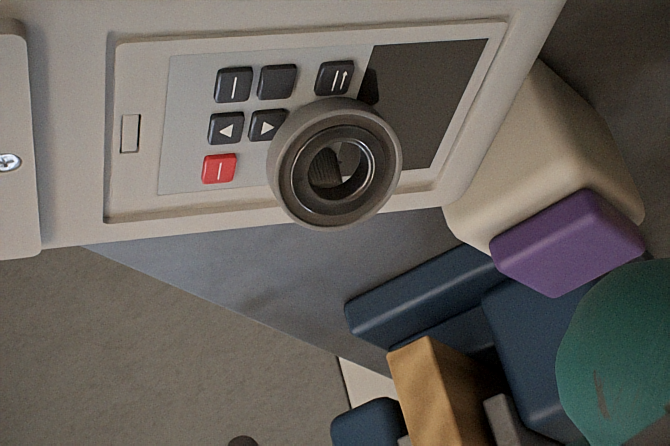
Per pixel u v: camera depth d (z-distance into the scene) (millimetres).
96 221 256
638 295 100
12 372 1181
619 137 475
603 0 387
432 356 490
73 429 1105
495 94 251
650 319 97
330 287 533
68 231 257
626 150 487
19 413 1155
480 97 251
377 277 536
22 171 225
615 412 99
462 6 220
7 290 1229
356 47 225
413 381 490
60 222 253
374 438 532
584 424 102
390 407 536
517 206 386
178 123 232
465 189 289
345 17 218
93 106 219
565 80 426
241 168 253
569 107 398
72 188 242
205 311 1061
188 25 208
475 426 493
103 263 1159
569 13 389
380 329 542
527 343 504
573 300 499
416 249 520
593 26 399
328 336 583
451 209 398
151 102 224
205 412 1021
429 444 476
